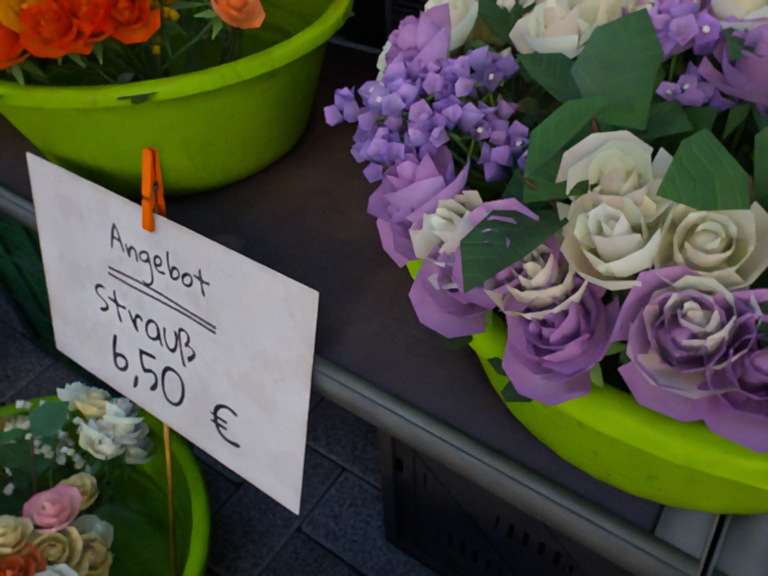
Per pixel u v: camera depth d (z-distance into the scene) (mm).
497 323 333
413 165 323
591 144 275
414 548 834
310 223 672
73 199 627
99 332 693
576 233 256
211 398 614
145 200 554
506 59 355
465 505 682
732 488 349
